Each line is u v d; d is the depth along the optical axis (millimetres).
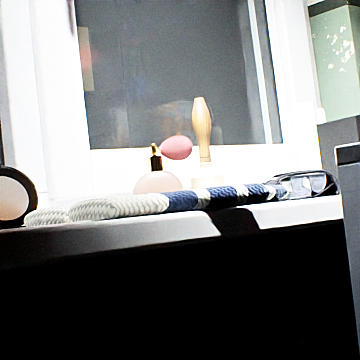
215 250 1053
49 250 605
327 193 945
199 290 1026
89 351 902
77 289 902
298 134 1173
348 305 1229
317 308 1178
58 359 874
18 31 986
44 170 988
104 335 919
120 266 946
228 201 723
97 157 1018
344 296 1225
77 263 906
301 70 1318
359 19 1345
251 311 1084
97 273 923
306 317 1159
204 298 1030
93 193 1007
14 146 966
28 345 851
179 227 695
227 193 721
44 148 983
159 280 983
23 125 976
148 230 672
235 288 1069
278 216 783
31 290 862
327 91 1370
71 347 887
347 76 1336
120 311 938
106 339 920
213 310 1038
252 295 1089
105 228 642
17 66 979
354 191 636
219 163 1163
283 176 890
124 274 949
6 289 842
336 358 1195
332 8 1351
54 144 977
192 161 1128
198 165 1135
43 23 987
